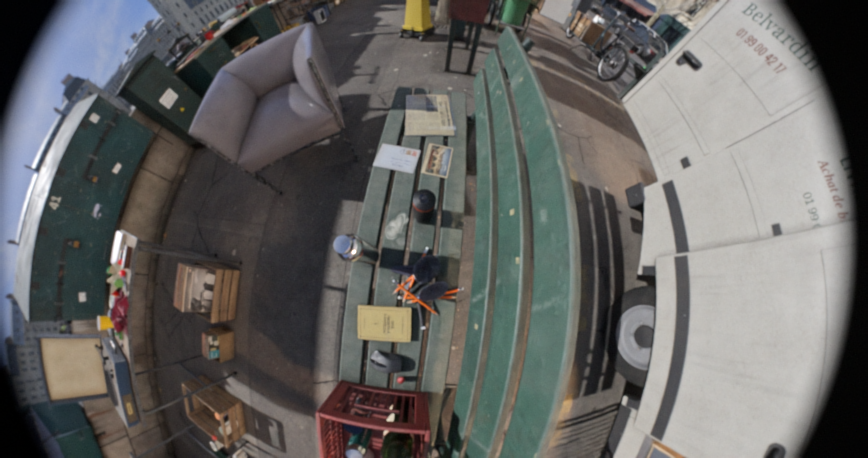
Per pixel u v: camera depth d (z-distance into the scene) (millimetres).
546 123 261
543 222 264
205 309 742
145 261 787
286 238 1016
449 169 617
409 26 1408
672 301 431
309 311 930
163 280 900
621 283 979
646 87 518
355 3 2108
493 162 457
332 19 1855
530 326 249
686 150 385
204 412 614
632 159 1258
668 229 513
